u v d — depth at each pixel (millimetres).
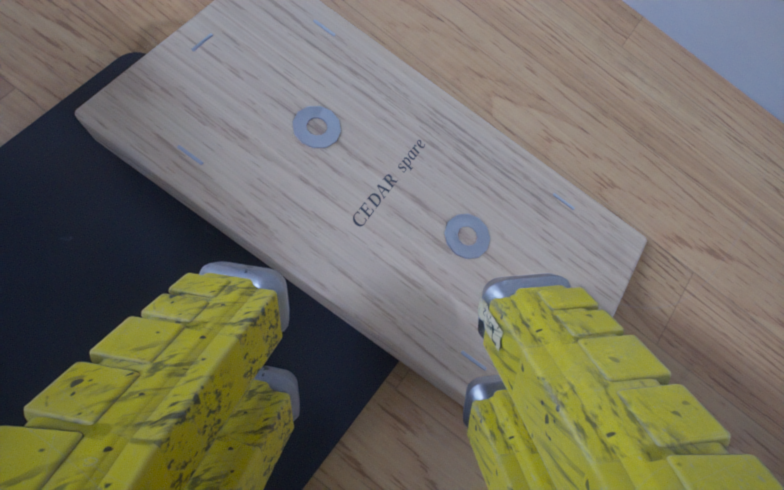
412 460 159
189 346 70
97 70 175
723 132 222
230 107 155
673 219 204
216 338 74
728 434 58
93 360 69
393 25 204
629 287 192
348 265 147
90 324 148
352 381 158
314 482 152
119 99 147
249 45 164
